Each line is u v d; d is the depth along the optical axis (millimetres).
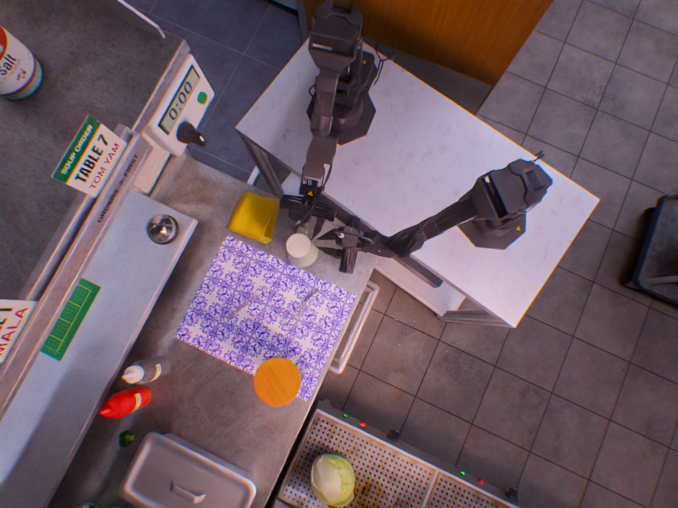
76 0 541
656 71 2236
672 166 2155
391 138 1266
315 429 1529
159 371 1101
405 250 938
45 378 1085
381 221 1227
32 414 1071
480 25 1546
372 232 1023
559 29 2275
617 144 2174
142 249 1136
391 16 1688
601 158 2163
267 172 1633
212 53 2261
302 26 2077
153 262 1130
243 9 2300
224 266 1217
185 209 1245
